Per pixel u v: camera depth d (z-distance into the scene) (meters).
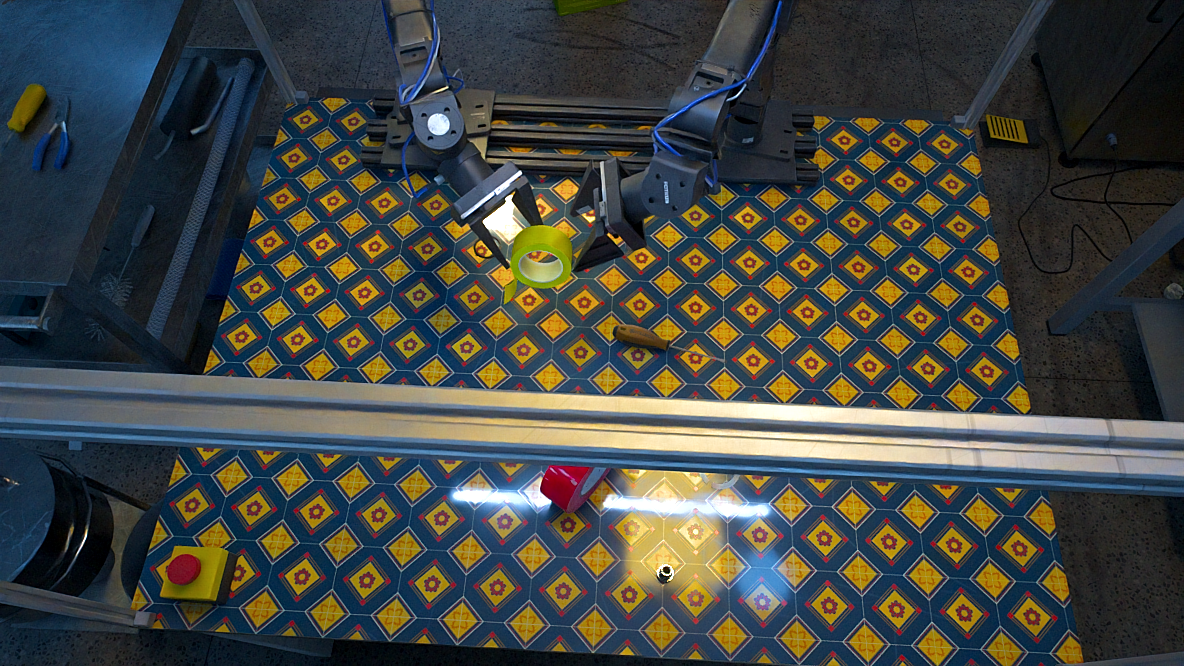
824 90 2.482
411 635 1.054
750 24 0.912
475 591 1.080
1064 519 1.863
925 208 1.369
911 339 1.253
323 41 2.589
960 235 1.343
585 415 0.253
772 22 0.959
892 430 0.251
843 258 1.323
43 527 1.441
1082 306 1.937
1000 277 1.304
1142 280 2.160
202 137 1.803
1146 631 1.748
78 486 1.588
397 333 1.262
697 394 1.211
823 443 0.247
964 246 1.333
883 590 1.078
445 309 1.281
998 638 1.049
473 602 1.073
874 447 0.246
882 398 1.207
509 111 1.438
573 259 1.324
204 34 2.605
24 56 1.486
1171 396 1.811
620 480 1.150
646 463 0.258
